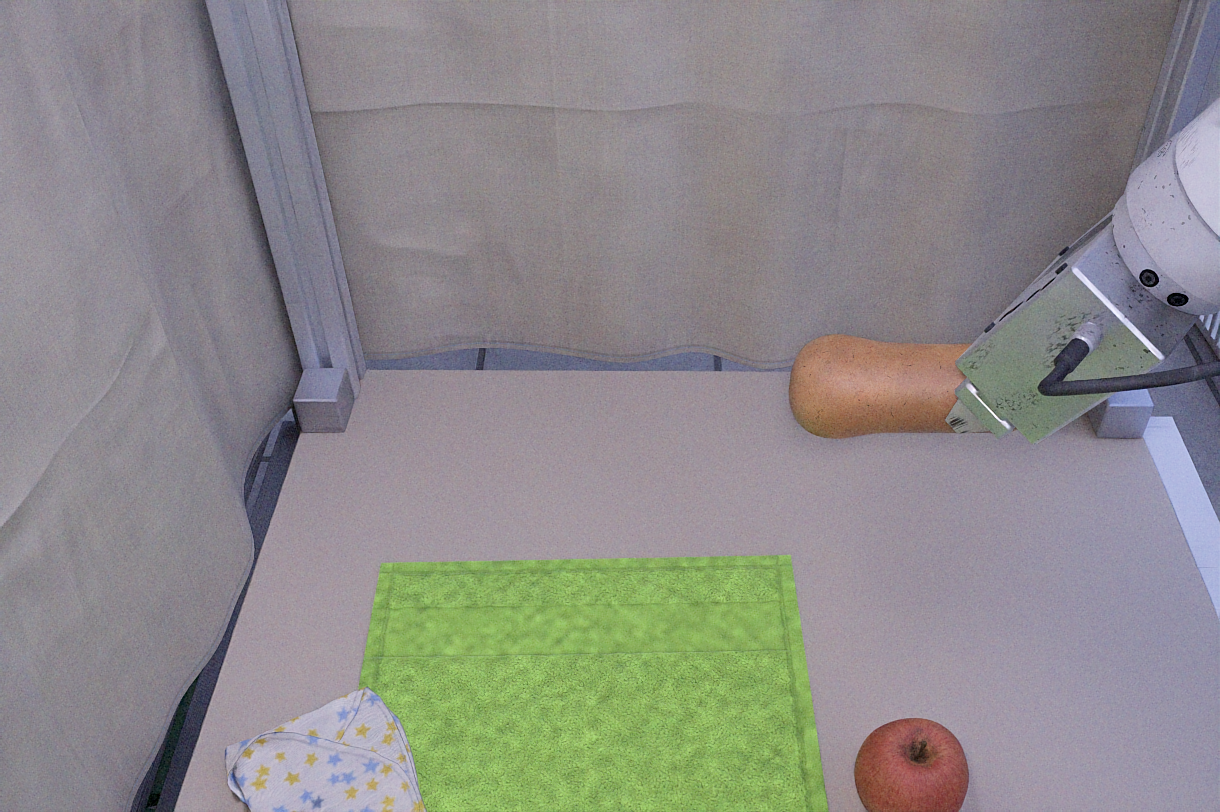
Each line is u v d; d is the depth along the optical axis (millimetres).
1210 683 742
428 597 811
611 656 770
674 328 982
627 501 877
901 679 754
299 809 685
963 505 863
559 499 880
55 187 572
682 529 854
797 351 976
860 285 945
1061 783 695
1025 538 837
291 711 750
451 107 858
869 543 839
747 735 723
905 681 752
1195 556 823
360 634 794
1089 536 837
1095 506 858
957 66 802
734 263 925
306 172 828
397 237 927
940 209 877
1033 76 806
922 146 852
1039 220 892
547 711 740
